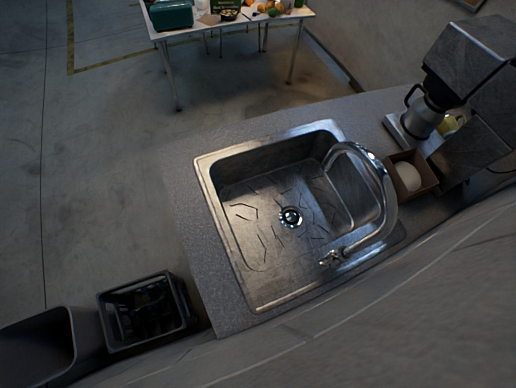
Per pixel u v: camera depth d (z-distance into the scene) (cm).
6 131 180.4
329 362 15.6
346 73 226.3
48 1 276.7
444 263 25.3
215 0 141.5
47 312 88.4
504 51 49.5
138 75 220.8
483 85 52.6
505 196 47.2
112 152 179.8
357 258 67.6
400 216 74.9
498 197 51.7
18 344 88.7
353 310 28.1
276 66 239.8
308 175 98.4
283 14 157.4
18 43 233.6
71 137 183.1
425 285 21.7
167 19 130.2
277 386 15.2
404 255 52.4
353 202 88.5
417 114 78.4
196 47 246.2
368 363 12.7
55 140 180.5
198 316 136.0
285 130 85.3
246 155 82.3
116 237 151.6
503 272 14.6
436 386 8.3
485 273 16.0
